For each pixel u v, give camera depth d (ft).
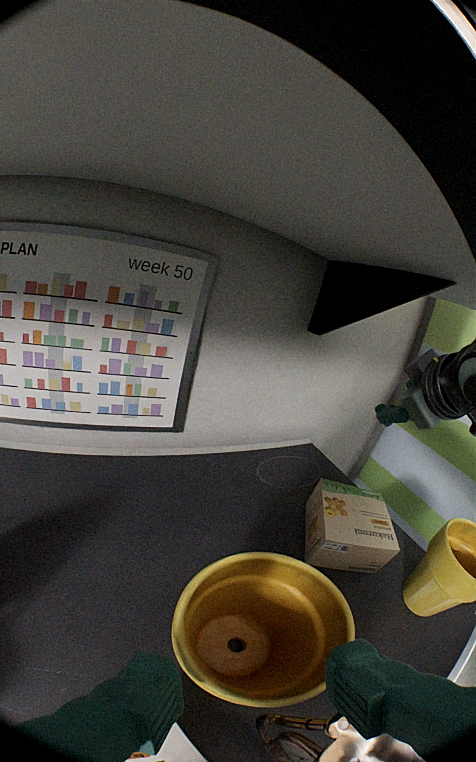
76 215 0.563
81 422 0.825
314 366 1.293
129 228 0.666
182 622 0.247
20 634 0.164
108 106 0.187
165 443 1.075
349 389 1.535
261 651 0.351
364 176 0.298
